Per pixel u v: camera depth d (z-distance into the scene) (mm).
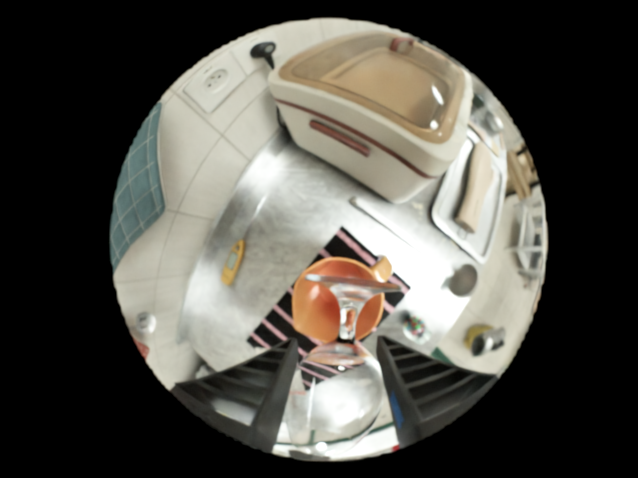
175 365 364
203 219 308
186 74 61
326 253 373
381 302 222
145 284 193
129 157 52
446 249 357
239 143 277
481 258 328
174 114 111
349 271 363
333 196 380
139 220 115
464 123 146
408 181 231
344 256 370
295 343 89
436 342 348
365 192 375
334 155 310
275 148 362
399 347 75
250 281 387
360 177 333
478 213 311
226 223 368
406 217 367
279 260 384
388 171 244
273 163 394
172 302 304
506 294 1098
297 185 387
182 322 349
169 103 85
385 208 371
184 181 211
